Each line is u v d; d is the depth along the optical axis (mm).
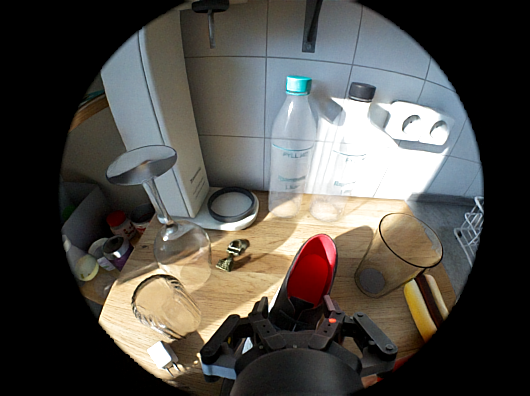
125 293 280
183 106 295
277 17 254
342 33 263
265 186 485
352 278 324
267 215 430
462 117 325
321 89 326
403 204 478
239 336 157
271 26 264
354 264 345
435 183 449
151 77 210
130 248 420
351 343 245
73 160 461
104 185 524
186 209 372
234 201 432
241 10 248
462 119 328
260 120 371
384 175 443
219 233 387
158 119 247
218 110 360
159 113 241
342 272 332
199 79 322
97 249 456
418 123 321
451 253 368
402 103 309
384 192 479
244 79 321
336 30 261
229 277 318
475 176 421
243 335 158
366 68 296
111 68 198
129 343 223
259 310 176
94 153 446
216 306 281
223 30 269
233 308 280
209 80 323
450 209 470
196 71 312
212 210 389
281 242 377
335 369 74
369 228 413
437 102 317
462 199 472
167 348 213
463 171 416
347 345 244
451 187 454
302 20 255
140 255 337
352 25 253
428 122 309
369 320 142
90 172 491
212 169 457
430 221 434
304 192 493
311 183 472
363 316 149
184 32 268
